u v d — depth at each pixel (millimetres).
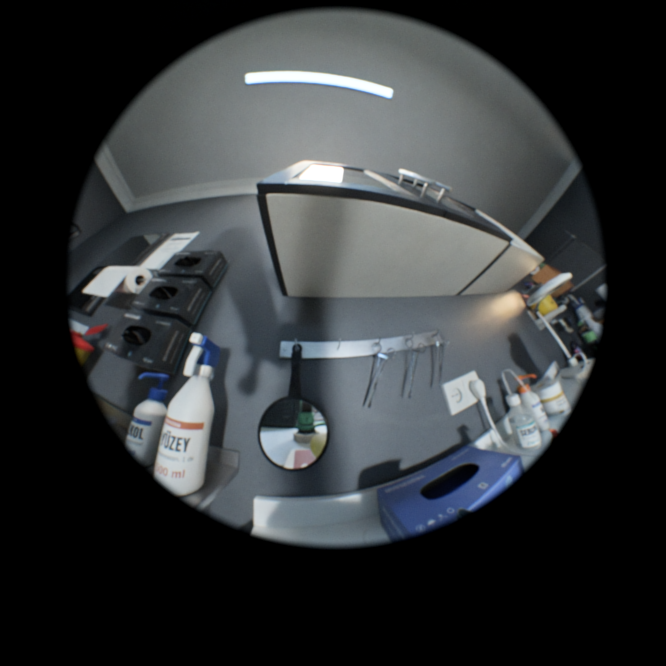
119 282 212
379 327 380
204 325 303
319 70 513
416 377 288
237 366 259
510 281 483
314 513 87
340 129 862
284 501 96
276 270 323
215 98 519
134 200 837
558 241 1018
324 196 205
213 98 514
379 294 439
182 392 123
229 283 412
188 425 97
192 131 641
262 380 251
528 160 771
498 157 863
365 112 759
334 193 203
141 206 868
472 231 260
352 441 191
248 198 1000
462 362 314
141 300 229
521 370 277
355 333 361
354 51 413
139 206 863
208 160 865
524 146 679
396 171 1140
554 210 1003
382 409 238
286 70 488
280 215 221
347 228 252
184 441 81
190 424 99
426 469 129
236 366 258
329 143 946
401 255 313
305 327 355
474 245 294
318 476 140
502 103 470
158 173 774
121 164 529
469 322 418
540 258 354
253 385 240
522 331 399
